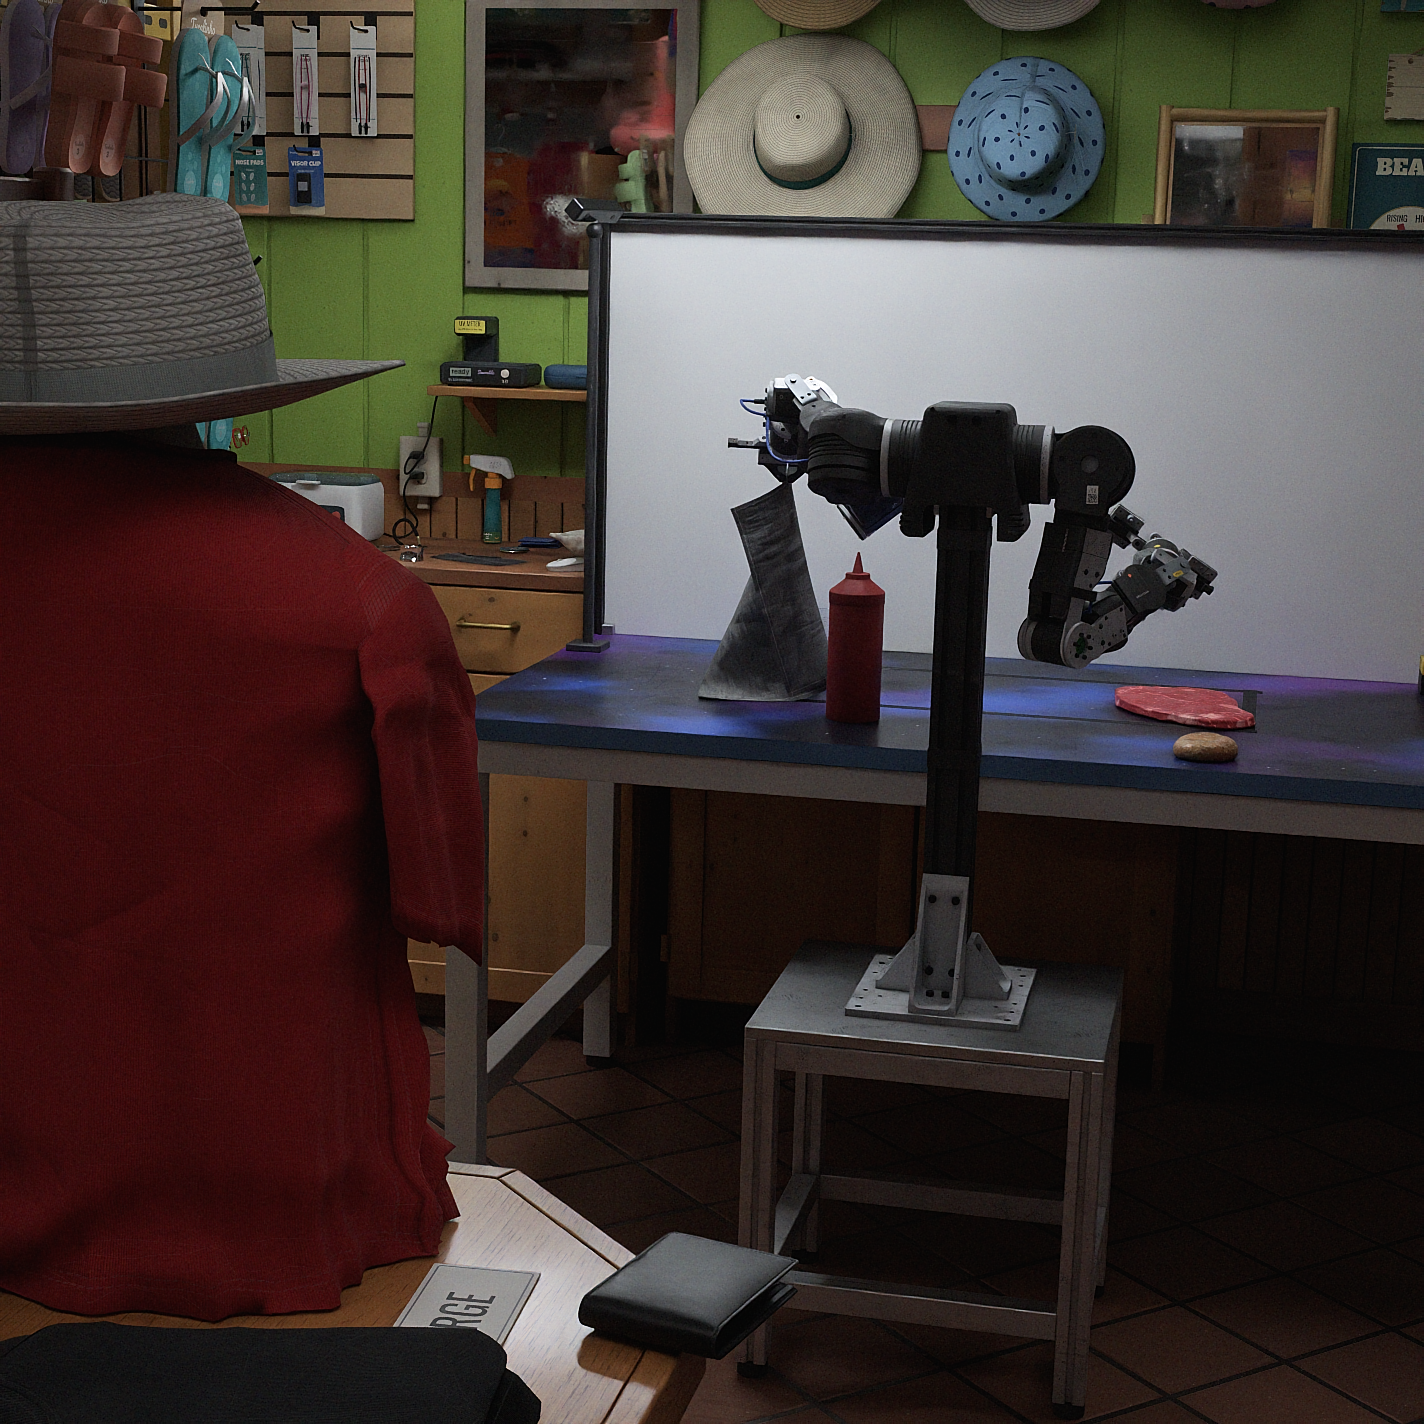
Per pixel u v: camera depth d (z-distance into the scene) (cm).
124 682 129.3
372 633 131.4
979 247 382.7
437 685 138.5
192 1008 132.8
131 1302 134.7
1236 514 381.3
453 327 455.0
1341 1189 371.0
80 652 129.1
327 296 459.6
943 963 304.1
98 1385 115.2
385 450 462.7
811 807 416.1
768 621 347.9
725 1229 349.4
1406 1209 363.7
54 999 134.6
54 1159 135.2
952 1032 293.9
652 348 397.9
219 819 130.9
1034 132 404.8
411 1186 143.0
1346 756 321.0
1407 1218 360.3
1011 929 411.9
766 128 411.5
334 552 134.1
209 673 128.7
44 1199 135.2
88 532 128.5
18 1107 135.5
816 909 419.3
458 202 450.3
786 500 346.9
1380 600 378.6
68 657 129.3
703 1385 300.8
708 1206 357.9
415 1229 143.4
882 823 413.1
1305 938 439.2
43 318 129.0
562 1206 151.6
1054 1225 354.1
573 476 455.0
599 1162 373.9
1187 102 417.1
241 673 129.0
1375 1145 390.2
